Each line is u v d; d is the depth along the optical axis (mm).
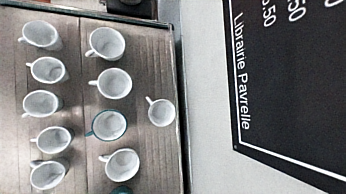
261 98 208
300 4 155
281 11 174
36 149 330
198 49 419
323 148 142
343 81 126
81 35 375
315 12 143
